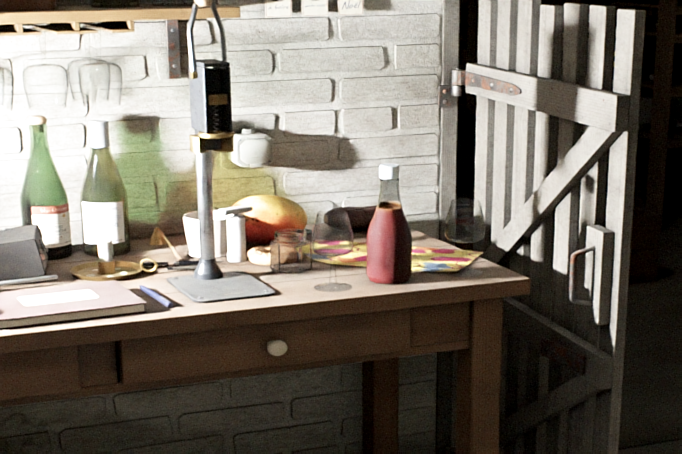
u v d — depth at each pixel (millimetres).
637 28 2065
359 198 2685
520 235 2494
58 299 2040
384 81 2629
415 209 2739
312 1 2512
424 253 2386
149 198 2525
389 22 2598
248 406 2730
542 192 2384
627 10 2076
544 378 2536
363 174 2672
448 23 2643
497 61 2563
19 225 2451
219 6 2291
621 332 2224
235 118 2539
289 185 2620
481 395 2284
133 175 2501
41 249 2225
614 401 2262
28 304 2013
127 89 2449
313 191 2643
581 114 2207
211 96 2044
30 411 2563
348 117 2624
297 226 2446
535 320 2464
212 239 2193
